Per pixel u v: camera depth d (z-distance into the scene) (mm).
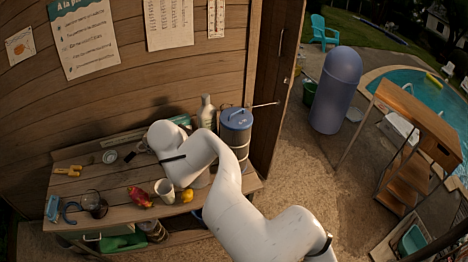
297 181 1847
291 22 926
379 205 1589
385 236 1331
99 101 854
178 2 701
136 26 705
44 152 854
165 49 832
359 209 1585
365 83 3407
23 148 748
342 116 2148
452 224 1153
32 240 1013
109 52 721
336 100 1996
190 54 896
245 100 1194
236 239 258
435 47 9814
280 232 256
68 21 533
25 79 557
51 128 797
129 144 1044
